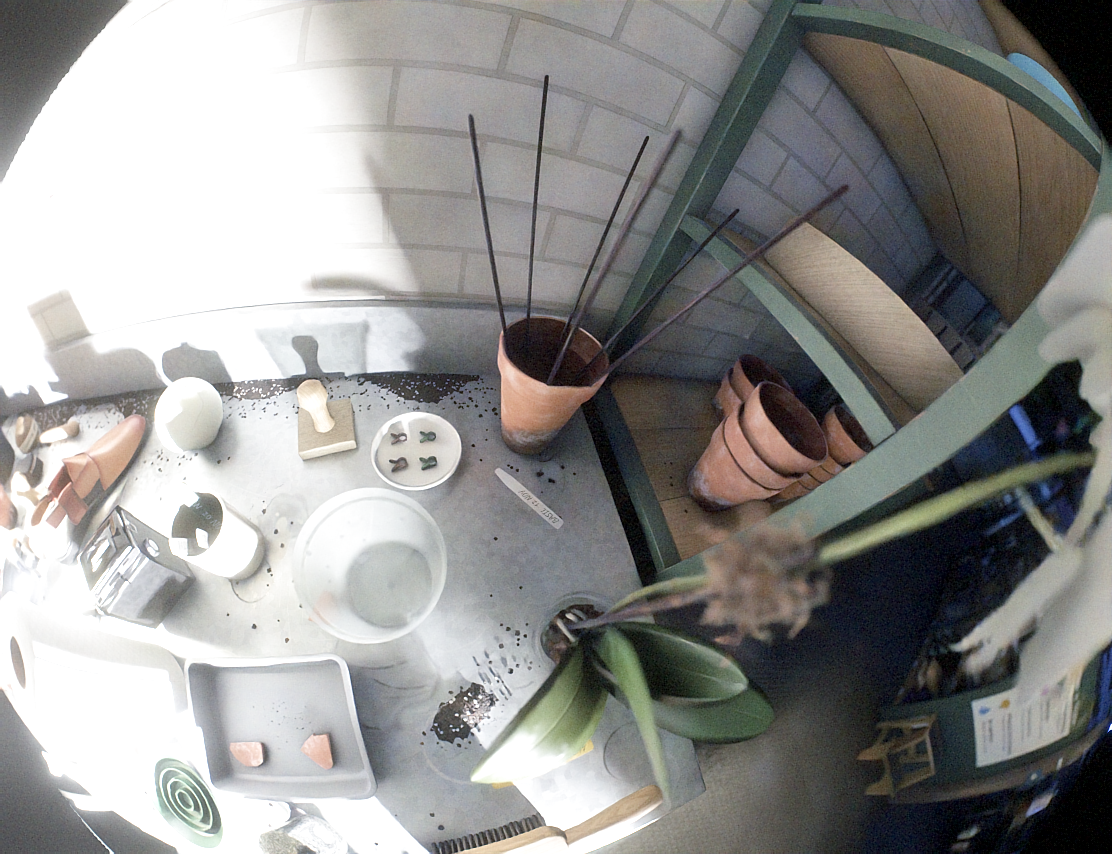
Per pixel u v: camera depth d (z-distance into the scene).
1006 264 0.209
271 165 0.205
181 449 0.271
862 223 0.437
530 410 0.389
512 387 0.363
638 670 0.144
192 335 0.294
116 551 0.124
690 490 0.549
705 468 0.501
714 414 0.719
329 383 0.458
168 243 0.194
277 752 0.169
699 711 0.179
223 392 0.374
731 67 0.219
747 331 0.669
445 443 0.451
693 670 0.176
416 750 0.232
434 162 0.280
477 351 0.518
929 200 0.312
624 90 0.249
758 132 0.297
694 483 0.535
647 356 0.668
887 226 0.441
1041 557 0.980
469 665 0.308
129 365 0.254
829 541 1.890
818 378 0.961
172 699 0.124
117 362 0.234
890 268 0.554
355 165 0.251
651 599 0.475
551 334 0.435
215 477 0.308
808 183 0.367
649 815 0.234
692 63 0.219
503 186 0.328
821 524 0.235
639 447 0.581
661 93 0.254
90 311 0.156
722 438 0.454
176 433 0.255
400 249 0.358
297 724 0.199
